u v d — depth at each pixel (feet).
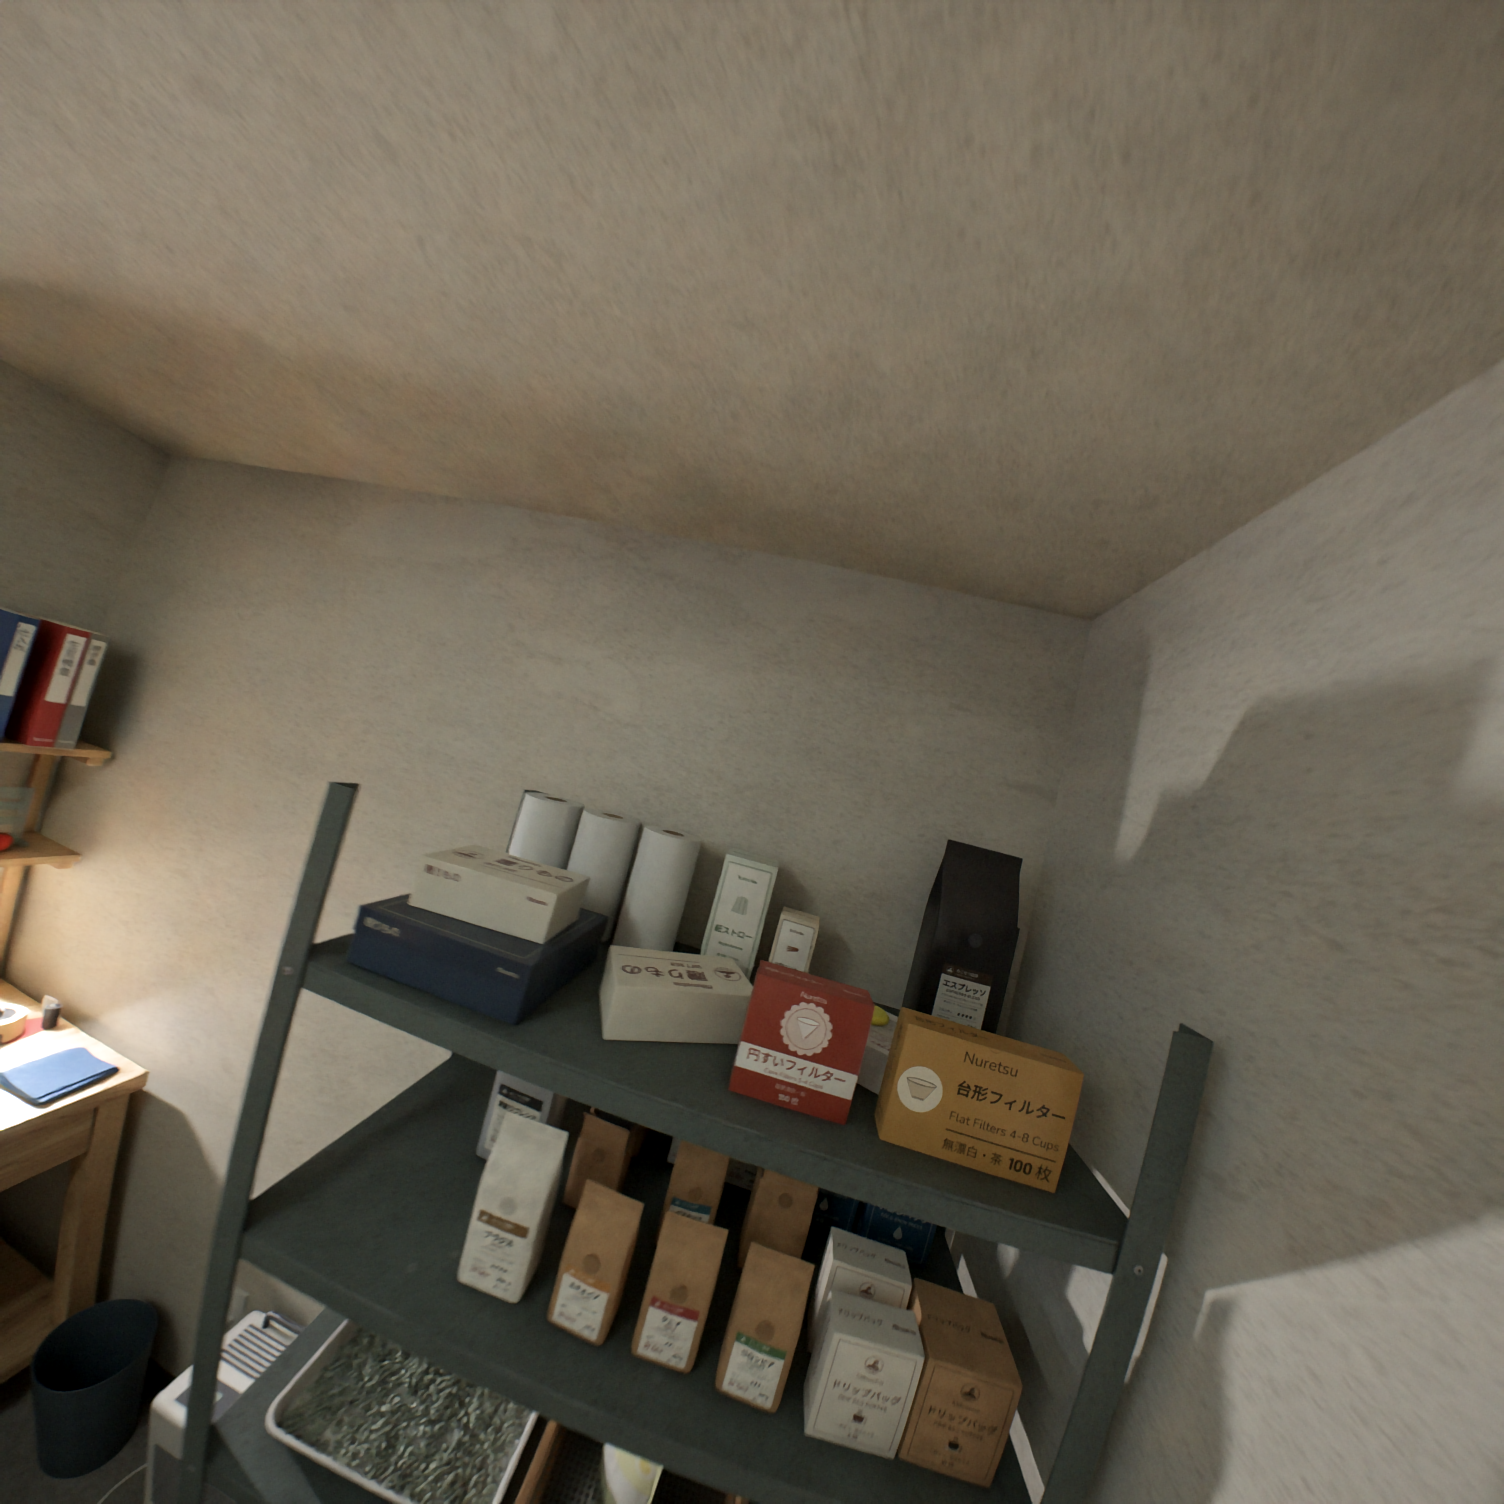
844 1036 1.657
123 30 0.989
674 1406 1.496
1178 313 1.230
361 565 3.601
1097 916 2.243
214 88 1.144
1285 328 1.174
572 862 2.658
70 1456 2.344
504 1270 1.696
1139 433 1.631
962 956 2.398
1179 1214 1.415
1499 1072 0.820
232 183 1.438
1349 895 1.204
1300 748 1.447
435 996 1.733
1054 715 2.954
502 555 3.476
